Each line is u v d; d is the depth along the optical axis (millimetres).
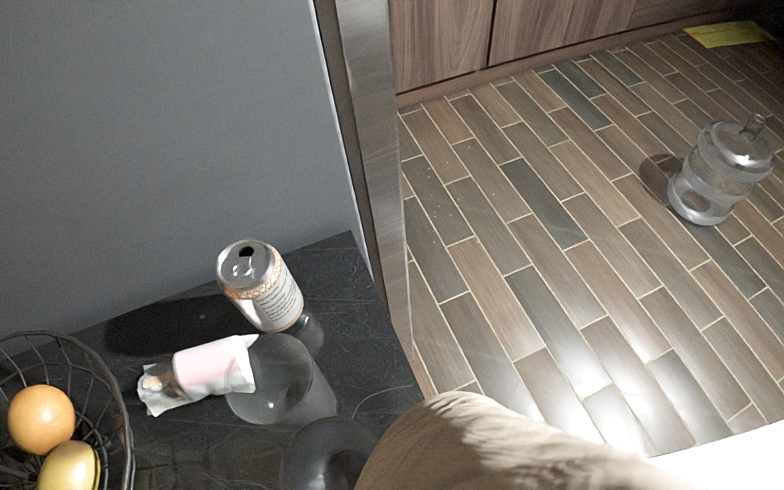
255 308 419
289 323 475
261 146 429
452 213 1719
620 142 1935
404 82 1898
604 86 2173
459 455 91
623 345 1391
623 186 1783
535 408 1286
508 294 1509
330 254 549
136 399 444
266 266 405
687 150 1903
